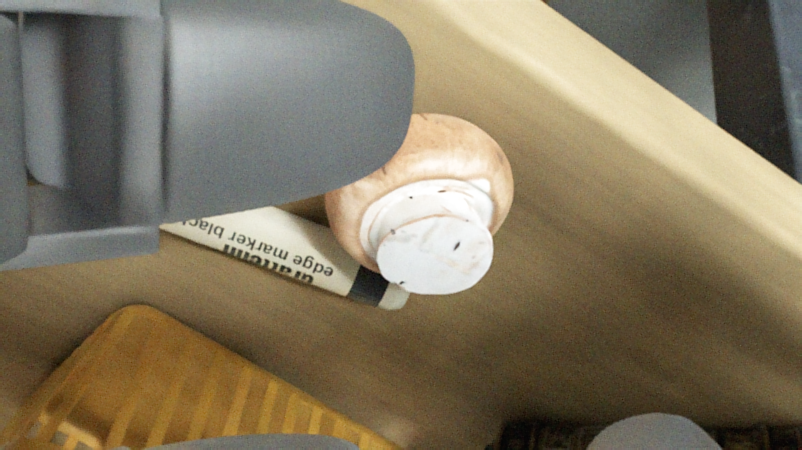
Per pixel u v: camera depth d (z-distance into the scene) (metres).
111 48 0.081
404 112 0.102
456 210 0.224
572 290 0.286
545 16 0.244
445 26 0.223
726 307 0.279
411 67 0.102
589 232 0.266
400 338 0.320
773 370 0.297
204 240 0.271
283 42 0.087
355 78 0.094
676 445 0.075
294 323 0.325
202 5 0.085
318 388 0.354
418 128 0.224
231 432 0.309
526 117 0.239
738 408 0.315
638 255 0.269
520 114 0.239
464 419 0.351
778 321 0.279
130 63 0.081
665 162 0.243
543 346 0.309
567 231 0.267
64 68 0.089
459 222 0.222
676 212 0.254
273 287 0.312
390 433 0.369
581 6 1.210
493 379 0.328
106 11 0.078
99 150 0.087
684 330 0.290
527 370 0.321
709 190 0.247
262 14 0.087
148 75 0.082
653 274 0.274
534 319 0.300
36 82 0.089
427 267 0.231
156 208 0.087
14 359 0.379
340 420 0.345
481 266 0.233
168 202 0.087
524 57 0.228
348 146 0.096
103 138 0.086
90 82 0.086
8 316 0.356
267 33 0.087
